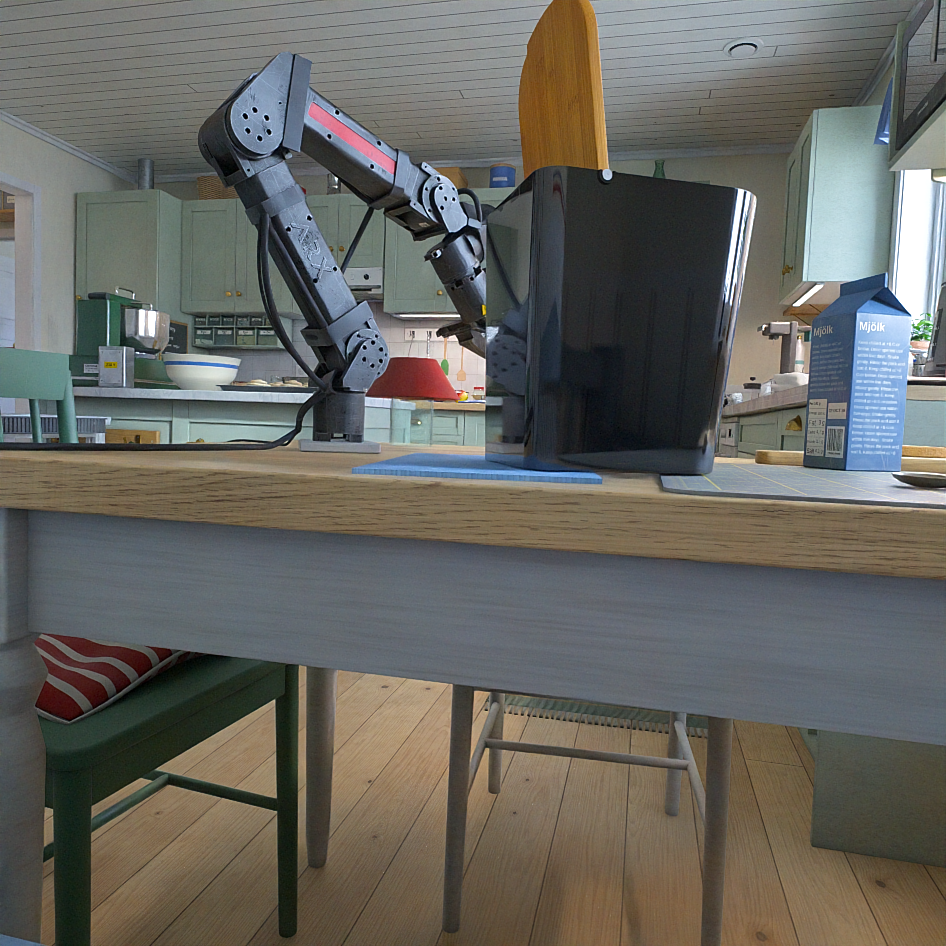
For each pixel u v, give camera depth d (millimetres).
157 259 4578
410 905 1195
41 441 1169
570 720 1964
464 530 480
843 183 3088
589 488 472
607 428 565
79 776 728
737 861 1351
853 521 423
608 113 3873
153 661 896
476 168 4646
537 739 1844
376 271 4482
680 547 447
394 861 1312
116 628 596
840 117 3078
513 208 595
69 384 1211
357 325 846
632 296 558
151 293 4593
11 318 6317
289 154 781
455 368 4736
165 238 4641
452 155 4566
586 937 1135
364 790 1559
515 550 513
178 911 1160
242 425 2347
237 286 4714
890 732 461
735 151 4261
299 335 4986
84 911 739
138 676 873
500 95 3708
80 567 601
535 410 557
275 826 1410
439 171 4393
